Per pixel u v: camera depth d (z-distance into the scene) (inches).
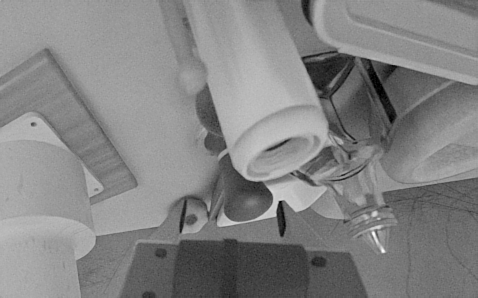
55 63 8.67
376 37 6.03
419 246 26.16
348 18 5.60
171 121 11.70
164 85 10.17
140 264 6.51
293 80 5.16
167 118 11.53
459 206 26.97
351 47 6.18
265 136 5.20
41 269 10.32
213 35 6.00
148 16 8.12
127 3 7.76
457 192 27.31
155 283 6.03
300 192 15.70
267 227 26.94
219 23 5.89
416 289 25.25
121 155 13.07
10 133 10.23
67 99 9.58
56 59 8.82
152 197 16.60
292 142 5.88
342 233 26.62
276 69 5.24
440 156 11.74
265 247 5.29
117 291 25.85
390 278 25.53
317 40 9.49
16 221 10.02
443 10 5.83
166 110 11.16
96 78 9.56
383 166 11.56
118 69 9.39
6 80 8.85
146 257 6.65
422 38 6.29
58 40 8.35
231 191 11.25
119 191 14.76
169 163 14.07
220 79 5.89
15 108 9.60
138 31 8.44
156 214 18.47
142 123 11.57
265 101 5.21
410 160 10.40
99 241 27.01
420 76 9.73
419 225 26.63
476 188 27.36
